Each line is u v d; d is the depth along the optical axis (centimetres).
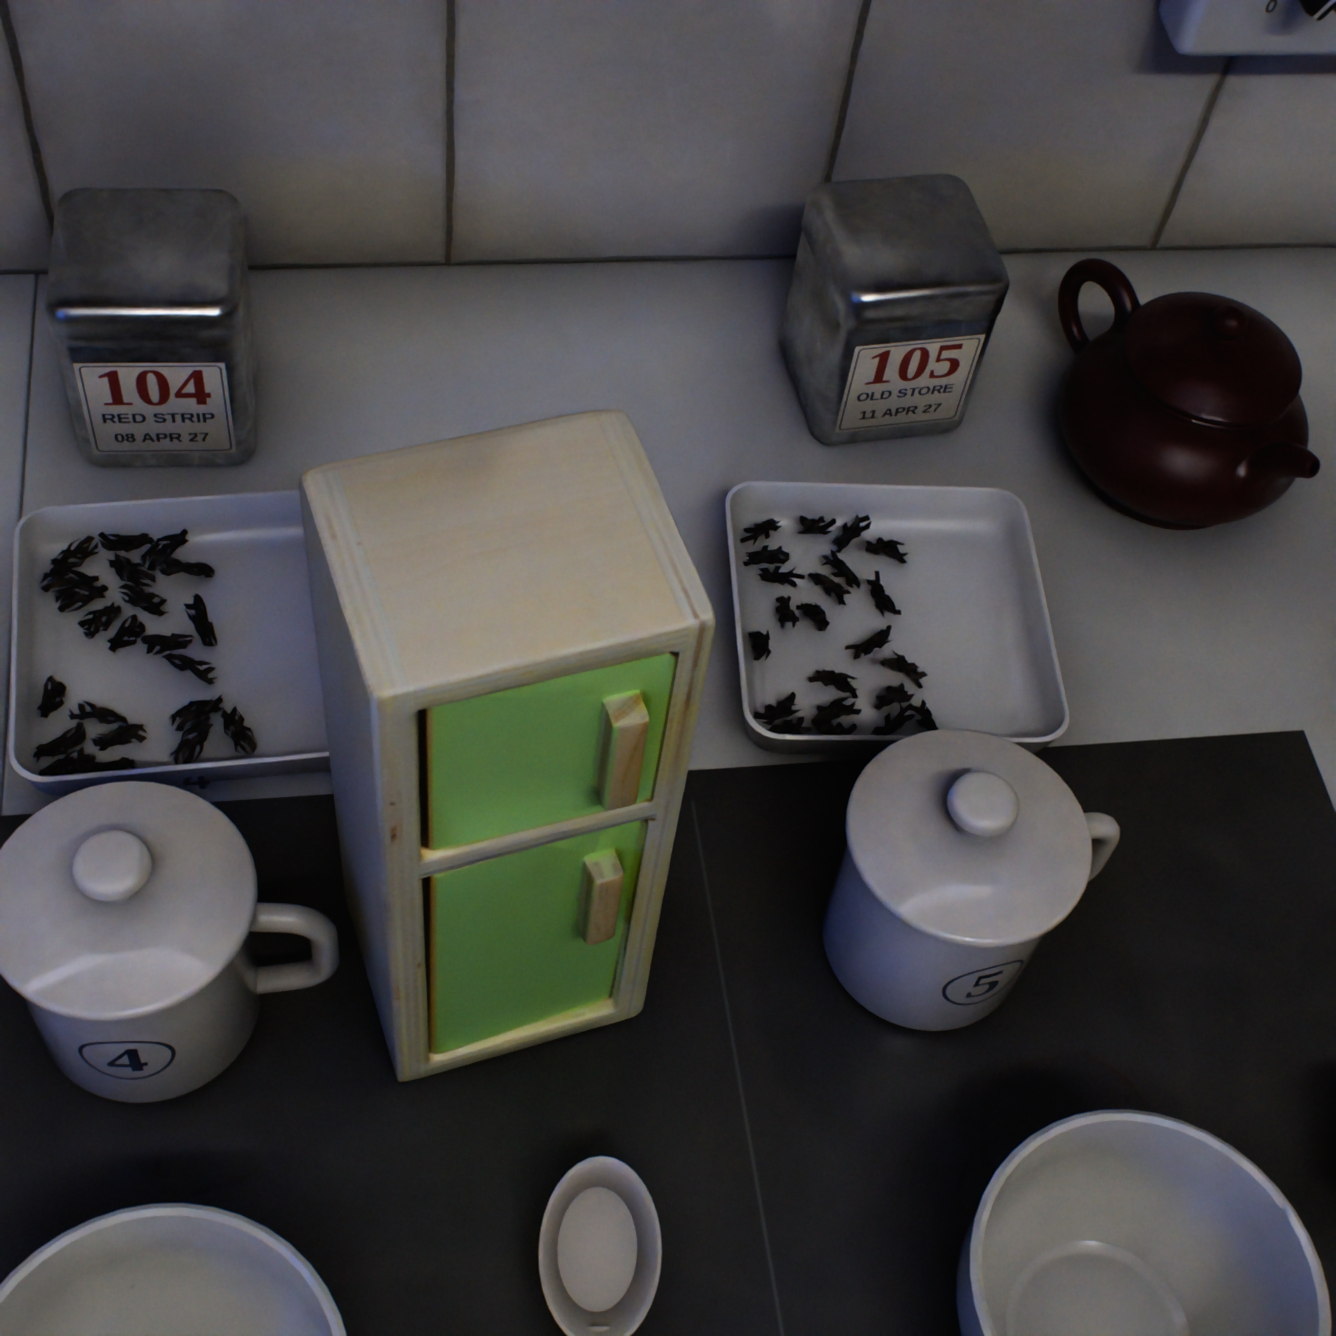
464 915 48.7
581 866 48.9
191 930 50.3
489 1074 56.6
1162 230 79.8
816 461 72.0
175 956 49.8
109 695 62.5
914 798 54.8
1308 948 61.9
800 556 68.8
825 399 70.4
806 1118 56.8
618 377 73.4
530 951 52.1
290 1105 55.4
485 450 42.9
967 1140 56.9
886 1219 55.3
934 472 72.3
